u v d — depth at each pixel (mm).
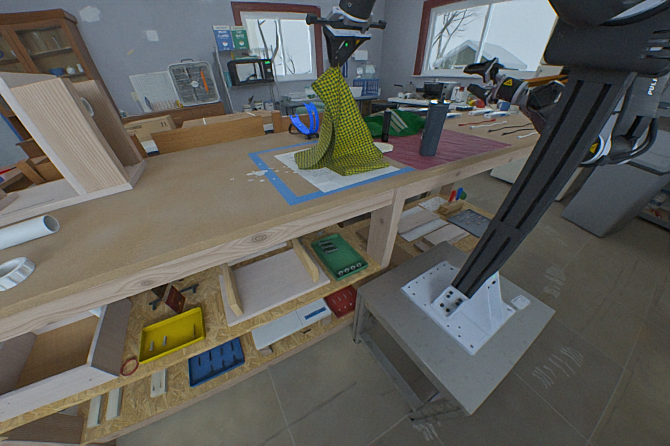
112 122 498
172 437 663
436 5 2577
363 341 820
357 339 879
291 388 799
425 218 1390
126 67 2318
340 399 762
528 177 324
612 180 1240
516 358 456
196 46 2534
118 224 346
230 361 744
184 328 559
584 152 258
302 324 753
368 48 3575
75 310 303
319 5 2857
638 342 788
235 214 352
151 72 2472
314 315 778
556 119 258
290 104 3007
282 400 765
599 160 295
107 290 313
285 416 723
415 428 672
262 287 649
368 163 500
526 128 821
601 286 1060
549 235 1449
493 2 2081
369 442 650
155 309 611
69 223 359
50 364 454
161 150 762
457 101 2522
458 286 544
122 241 305
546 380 741
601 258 1229
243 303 604
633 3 111
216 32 2263
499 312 507
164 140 741
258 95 3253
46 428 456
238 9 2483
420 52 3083
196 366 729
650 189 1079
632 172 1124
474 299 502
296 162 537
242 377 756
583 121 235
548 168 289
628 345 787
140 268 273
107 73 2257
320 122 962
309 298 629
